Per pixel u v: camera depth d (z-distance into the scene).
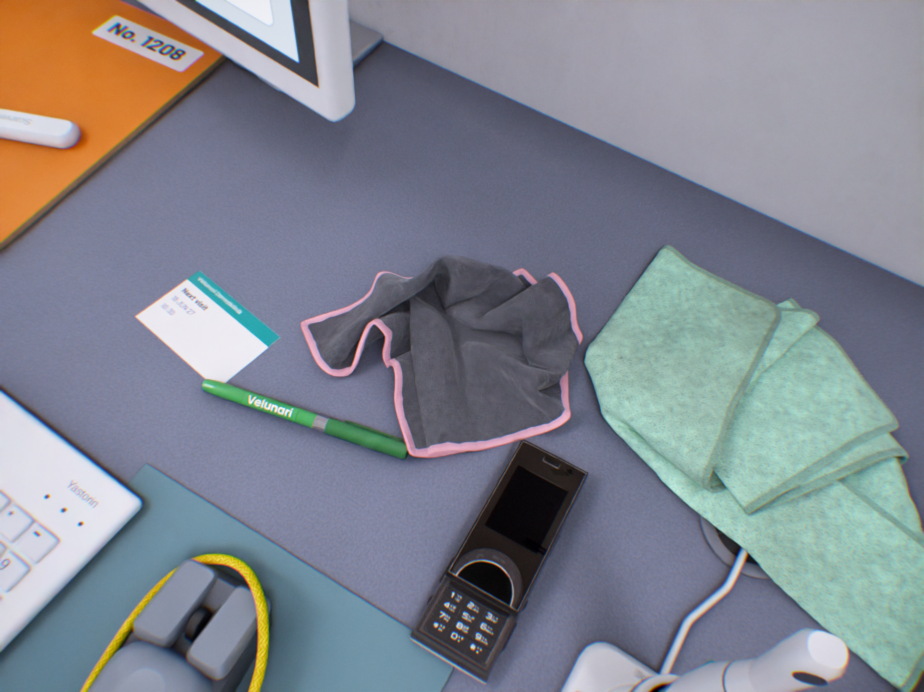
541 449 0.467
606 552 0.450
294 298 0.538
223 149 0.615
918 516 0.461
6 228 0.551
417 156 0.623
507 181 0.612
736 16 0.511
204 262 0.552
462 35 0.651
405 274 0.555
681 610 0.434
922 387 0.525
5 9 0.689
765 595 0.441
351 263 0.558
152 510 0.447
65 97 0.630
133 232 0.563
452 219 0.587
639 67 0.579
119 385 0.493
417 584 0.434
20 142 0.599
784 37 0.503
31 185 0.575
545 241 0.580
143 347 0.510
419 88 0.669
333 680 0.402
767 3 0.494
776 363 0.516
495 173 0.617
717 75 0.548
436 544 0.447
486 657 0.403
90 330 0.515
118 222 0.568
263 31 0.275
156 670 0.365
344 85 0.278
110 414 0.482
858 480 0.474
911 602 0.438
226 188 0.592
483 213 0.592
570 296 0.513
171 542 0.437
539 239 0.581
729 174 0.602
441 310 0.535
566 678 0.411
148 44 0.673
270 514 0.452
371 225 0.579
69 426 0.476
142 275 0.542
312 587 0.427
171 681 0.363
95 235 0.560
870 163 0.532
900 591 0.441
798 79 0.518
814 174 0.561
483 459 0.478
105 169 0.596
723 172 0.604
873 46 0.477
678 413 0.469
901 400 0.519
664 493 0.472
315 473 0.467
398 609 0.426
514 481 0.454
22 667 0.397
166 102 0.633
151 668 0.365
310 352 0.515
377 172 0.610
